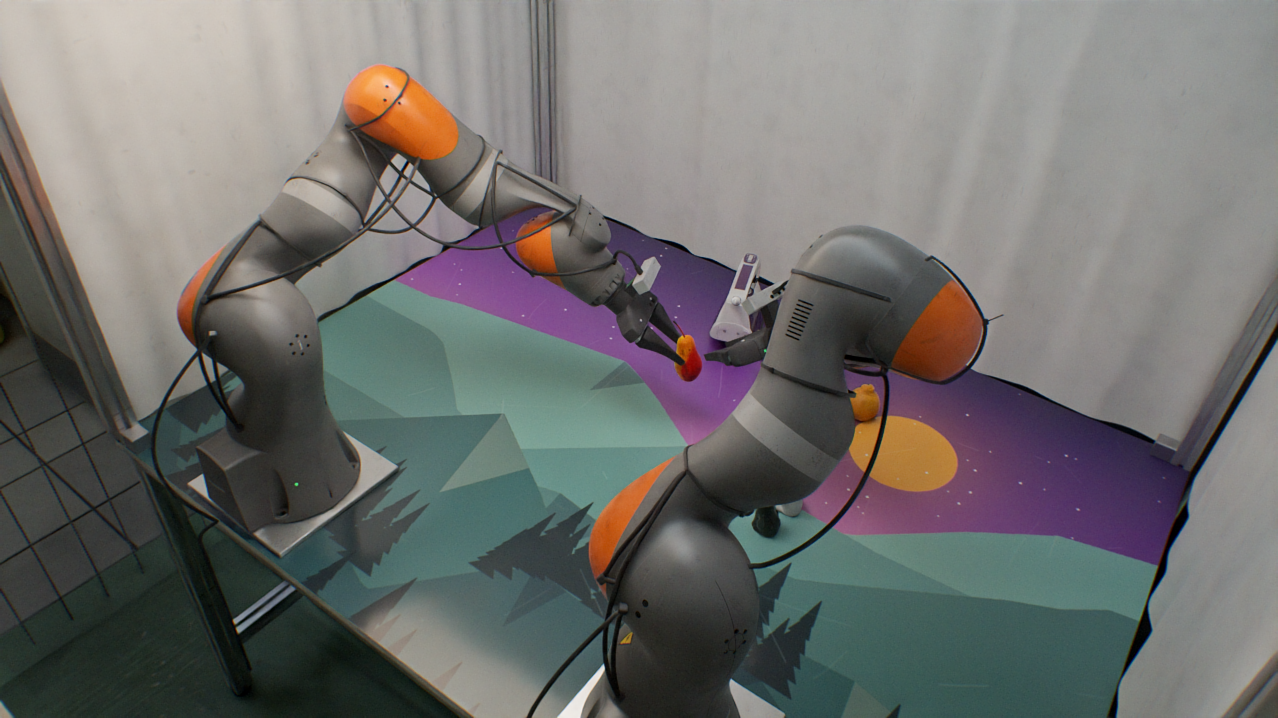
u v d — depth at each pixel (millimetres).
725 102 2141
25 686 2328
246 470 1557
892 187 1987
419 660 1436
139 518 2771
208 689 2346
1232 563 1132
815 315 1030
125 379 1768
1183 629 1232
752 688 1424
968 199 1899
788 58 1996
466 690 1399
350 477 1691
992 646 1504
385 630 1476
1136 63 1600
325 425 1623
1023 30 1676
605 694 1236
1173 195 1662
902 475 1806
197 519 2783
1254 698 587
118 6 1490
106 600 2541
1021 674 1465
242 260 1462
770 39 1991
